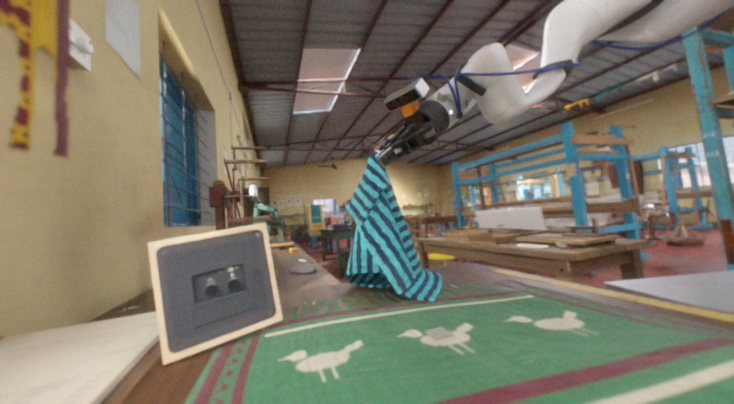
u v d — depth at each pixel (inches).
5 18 5.31
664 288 20.04
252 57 156.76
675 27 17.51
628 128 270.20
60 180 22.16
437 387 7.13
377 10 137.02
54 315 20.73
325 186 495.63
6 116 17.90
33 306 19.01
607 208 116.53
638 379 6.38
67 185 22.88
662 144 247.55
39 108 20.55
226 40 130.41
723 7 15.35
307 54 165.43
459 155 492.58
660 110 247.47
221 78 108.11
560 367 7.35
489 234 67.10
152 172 39.52
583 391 6.34
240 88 171.52
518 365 7.73
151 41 42.09
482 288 15.42
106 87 29.39
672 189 199.73
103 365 9.42
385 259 13.95
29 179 19.32
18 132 5.38
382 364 8.46
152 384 8.49
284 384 7.84
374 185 15.21
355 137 358.45
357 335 10.70
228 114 121.46
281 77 182.55
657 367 6.65
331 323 12.17
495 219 161.83
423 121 18.09
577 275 42.83
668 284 20.83
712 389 5.77
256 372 8.60
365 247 15.77
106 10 30.21
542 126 346.99
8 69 18.25
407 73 213.82
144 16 40.12
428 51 188.07
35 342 12.22
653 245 168.93
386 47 172.07
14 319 17.59
